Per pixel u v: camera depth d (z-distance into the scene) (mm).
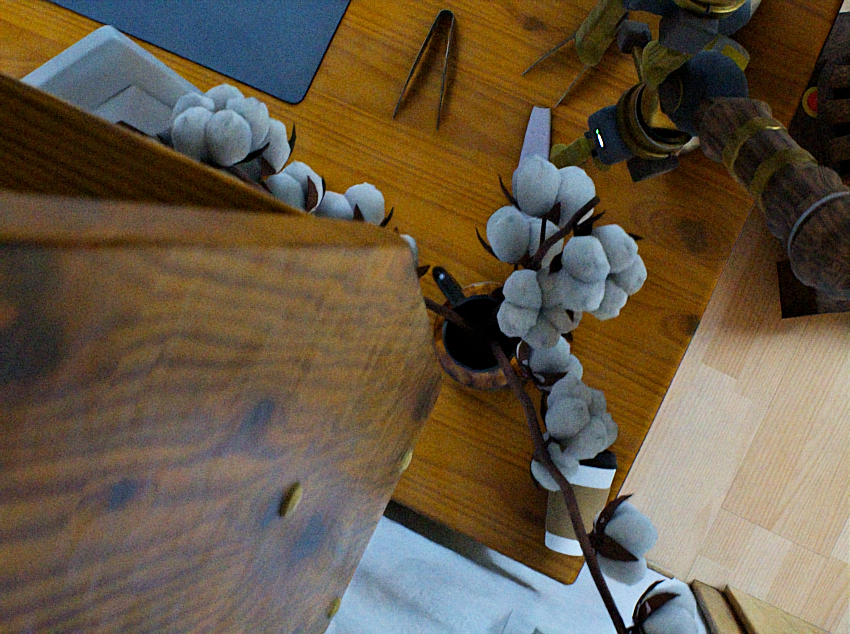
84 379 254
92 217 245
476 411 1348
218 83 1410
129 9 1428
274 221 371
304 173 998
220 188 511
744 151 956
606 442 985
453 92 1370
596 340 1334
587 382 1333
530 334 1005
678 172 1331
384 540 1253
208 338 319
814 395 2020
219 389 349
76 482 275
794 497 2016
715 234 1322
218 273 304
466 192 1362
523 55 1362
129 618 364
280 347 391
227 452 387
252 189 511
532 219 1115
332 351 463
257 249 326
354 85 1387
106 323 252
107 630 348
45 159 523
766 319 2038
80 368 249
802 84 1318
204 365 326
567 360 1078
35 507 258
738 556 2024
